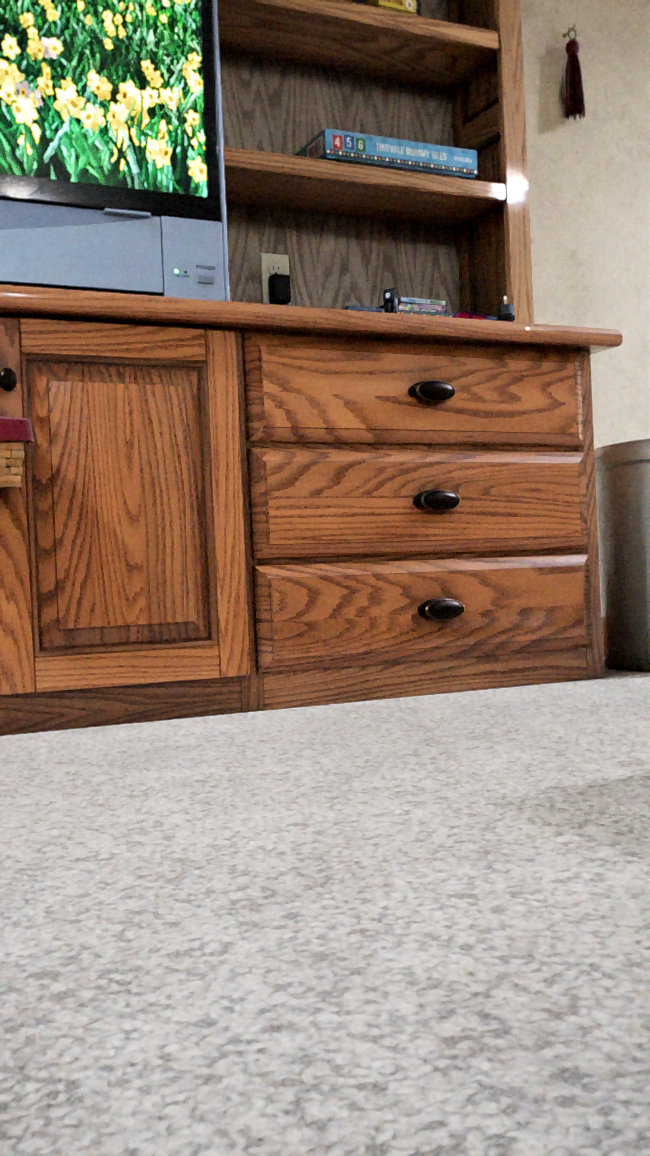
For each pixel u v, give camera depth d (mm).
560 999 620
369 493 2166
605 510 2634
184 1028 602
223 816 1150
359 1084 526
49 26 1926
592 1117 485
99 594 1938
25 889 899
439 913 788
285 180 2435
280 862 950
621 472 2567
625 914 767
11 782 1413
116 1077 545
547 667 2365
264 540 2075
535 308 2953
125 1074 548
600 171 3053
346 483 2145
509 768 1360
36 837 1089
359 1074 537
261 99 2606
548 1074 528
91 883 909
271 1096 518
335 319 2101
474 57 2651
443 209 2672
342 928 763
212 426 2030
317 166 2365
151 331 1984
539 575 2335
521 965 676
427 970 675
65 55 1937
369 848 986
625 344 3081
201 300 1993
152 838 1063
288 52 2586
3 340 1874
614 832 1007
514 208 2577
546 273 2970
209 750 1615
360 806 1170
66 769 1498
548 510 2347
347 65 2664
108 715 1961
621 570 2582
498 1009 610
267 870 926
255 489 2074
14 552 1876
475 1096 509
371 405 2171
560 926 747
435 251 2803
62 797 1295
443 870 902
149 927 784
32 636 1888
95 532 1936
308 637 2106
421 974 668
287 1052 566
